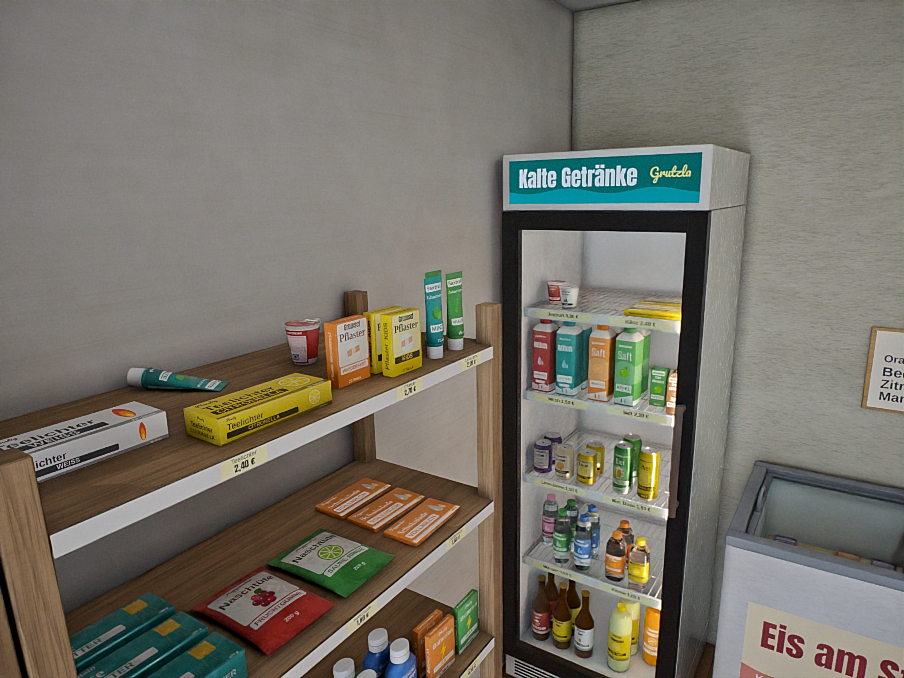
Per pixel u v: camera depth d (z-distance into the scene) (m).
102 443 0.719
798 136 1.984
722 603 1.814
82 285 0.949
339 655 1.332
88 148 0.934
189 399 0.937
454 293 1.175
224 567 1.084
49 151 0.889
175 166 1.056
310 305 1.356
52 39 0.874
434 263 1.732
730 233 1.900
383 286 1.558
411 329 1.051
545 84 2.178
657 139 2.230
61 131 0.899
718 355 1.956
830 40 1.883
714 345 1.878
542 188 1.849
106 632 0.853
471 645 1.354
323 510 1.261
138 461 0.718
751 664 1.793
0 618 0.533
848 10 1.842
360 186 1.447
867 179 1.904
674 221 1.653
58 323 0.926
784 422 2.184
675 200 1.643
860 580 1.584
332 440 1.463
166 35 1.015
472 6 1.748
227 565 1.090
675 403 1.757
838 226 1.973
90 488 0.652
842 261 1.986
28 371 0.898
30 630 0.555
